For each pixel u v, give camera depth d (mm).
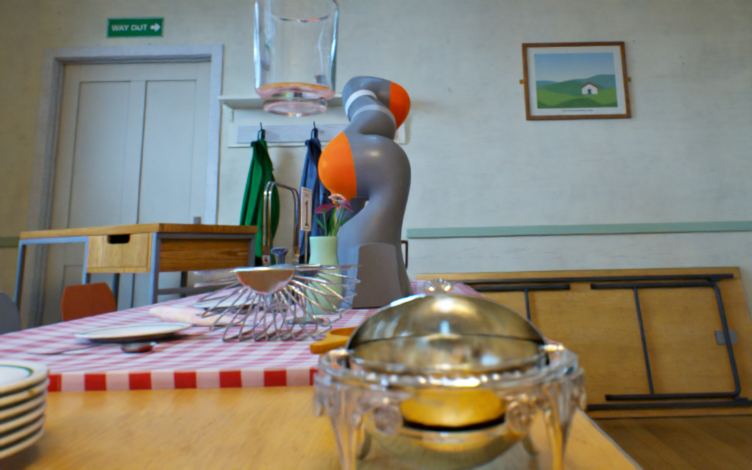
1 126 3634
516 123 3648
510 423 293
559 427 306
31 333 1011
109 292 2216
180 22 3761
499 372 317
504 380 298
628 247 3512
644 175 3592
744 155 3616
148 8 3778
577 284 3437
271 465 403
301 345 914
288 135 3588
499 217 3542
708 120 3656
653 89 3691
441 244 3512
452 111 3661
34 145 3613
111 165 3684
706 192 3574
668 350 3294
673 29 3764
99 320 1210
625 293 3417
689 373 3247
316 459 413
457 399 311
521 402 296
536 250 3507
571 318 3362
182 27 3755
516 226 3515
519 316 401
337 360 364
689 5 3794
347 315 1338
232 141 3599
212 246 2616
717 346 3302
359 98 1909
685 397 3174
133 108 3738
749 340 3314
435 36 3750
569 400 315
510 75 3705
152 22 3757
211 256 2606
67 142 3696
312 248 1406
